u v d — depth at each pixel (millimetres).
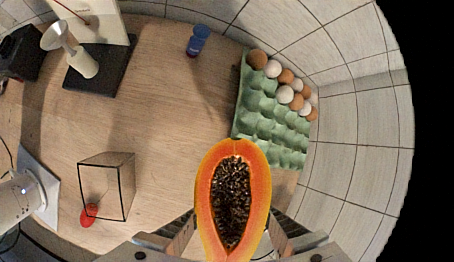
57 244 859
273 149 270
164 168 246
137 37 233
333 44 113
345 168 156
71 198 212
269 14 154
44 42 79
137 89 236
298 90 241
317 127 284
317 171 253
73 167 215
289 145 268
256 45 262
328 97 241
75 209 213
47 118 202
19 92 175
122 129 233
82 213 189
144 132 240
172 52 245
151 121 241
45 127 201
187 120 252
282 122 261
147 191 241
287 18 140
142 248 55
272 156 271
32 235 747
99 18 127
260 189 101
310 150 299
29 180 162
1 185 76
